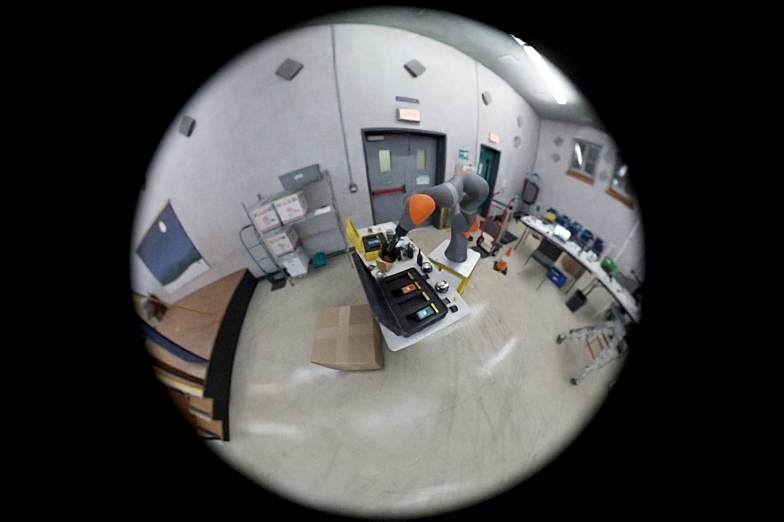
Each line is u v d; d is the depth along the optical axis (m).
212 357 0.634
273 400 0.732
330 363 0.771
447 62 0.685
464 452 0.374
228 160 0.839
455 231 1.042
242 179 1.125
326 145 1.392
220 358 0.745
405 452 0.475
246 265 1.903
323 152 1.442
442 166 2.173
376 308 0.443
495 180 2.698
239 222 1.445
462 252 1.112
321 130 1.225
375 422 0.715
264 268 2.125
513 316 1.297
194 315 0.952
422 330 0.729
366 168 1.800
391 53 0.571
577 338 0.542
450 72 0.840
